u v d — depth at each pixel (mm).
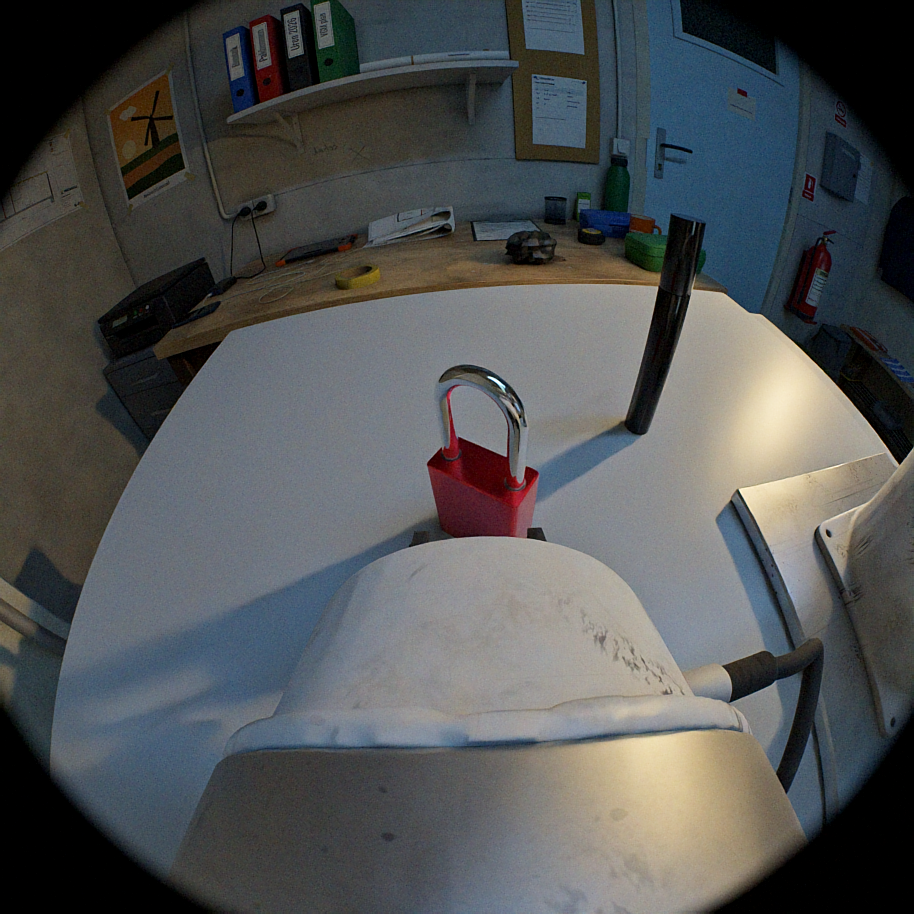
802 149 719
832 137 567
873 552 88
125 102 504
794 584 113
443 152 994
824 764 55
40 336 659
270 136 856
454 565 62
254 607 142
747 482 166
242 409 248
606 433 201
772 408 206
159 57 418
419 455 200
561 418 212
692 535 150
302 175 999
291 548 164
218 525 175
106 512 1030
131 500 192
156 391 1116
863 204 772
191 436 233
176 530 173
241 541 167
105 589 142
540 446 198
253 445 218
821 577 111
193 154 818
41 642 161
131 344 973
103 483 1030
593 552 152
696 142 885
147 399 1137
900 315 935
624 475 179
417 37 645
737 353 257
